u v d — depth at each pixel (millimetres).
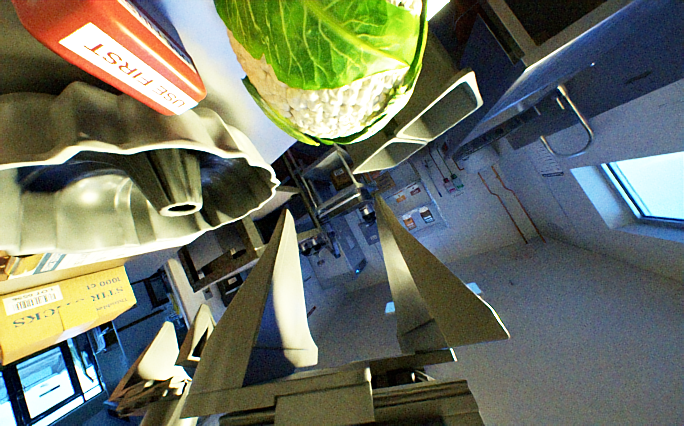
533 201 2128
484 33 670
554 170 1580
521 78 643
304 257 3164
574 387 901
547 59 602
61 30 74
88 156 188
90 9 73
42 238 174
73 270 410
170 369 247
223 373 54
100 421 4204
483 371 1167
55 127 113
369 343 1956
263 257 81
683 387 746
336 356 2014
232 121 240
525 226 2406
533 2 1051
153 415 188
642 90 831
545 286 1559
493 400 1005
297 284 104
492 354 1240
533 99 1279
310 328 2565
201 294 1719
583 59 823
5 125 104
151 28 98
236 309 66
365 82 120
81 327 460
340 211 1395
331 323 2827
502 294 1709
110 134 120
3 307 360
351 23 88
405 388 52
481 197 2576
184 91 116
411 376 77
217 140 172
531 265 1894
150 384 200
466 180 2628
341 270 2908
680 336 888
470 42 761
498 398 1003
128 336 3258
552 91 1208
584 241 1699
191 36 145
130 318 3371
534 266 1859
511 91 762
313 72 103
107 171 218
